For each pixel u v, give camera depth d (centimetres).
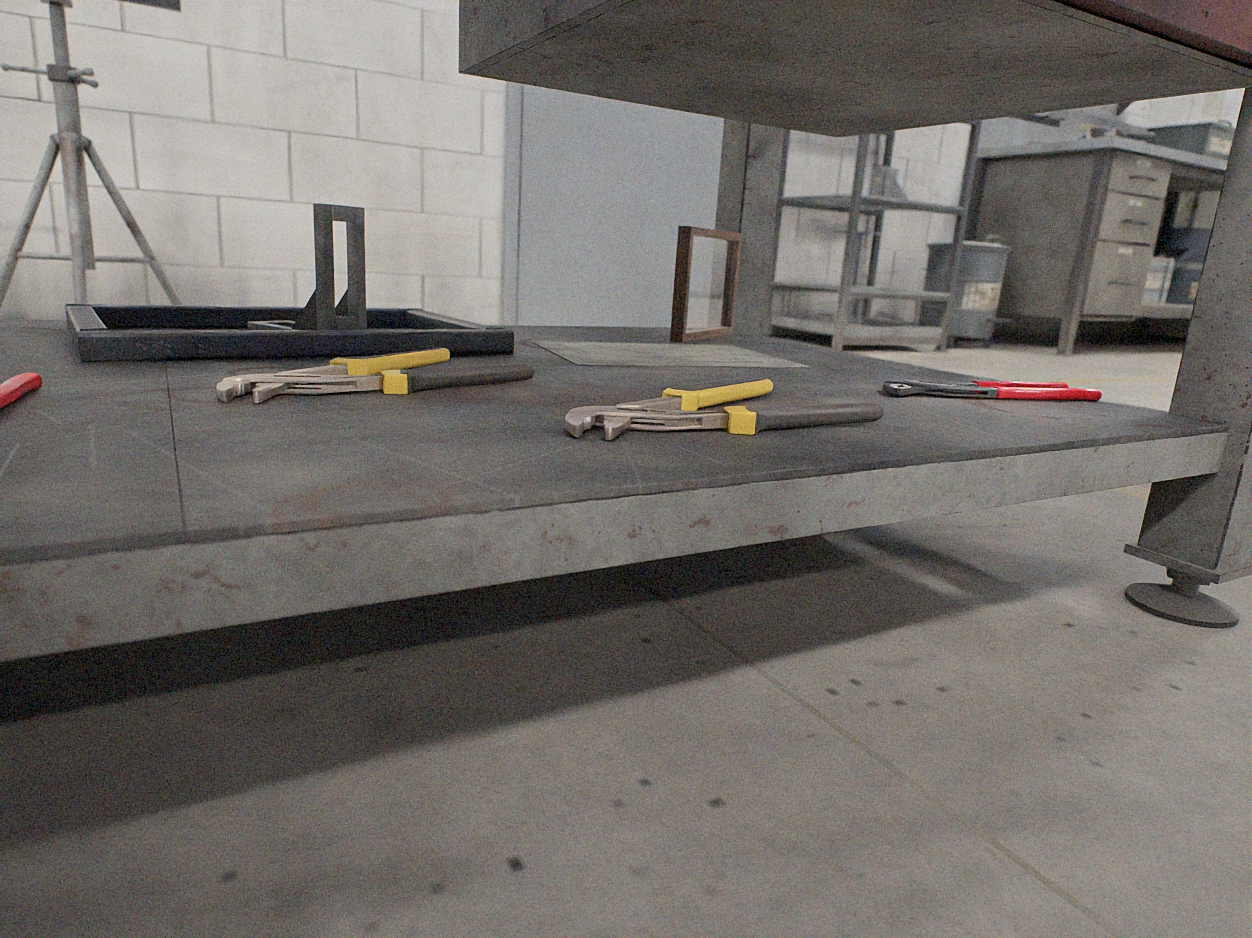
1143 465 69.4
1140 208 350.8
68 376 63.4
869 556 92.9
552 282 297.3
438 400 63.2
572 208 294.0
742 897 42.0
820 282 360.6
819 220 351.5
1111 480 67.5
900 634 73.5
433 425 54.6
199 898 39.8
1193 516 78.8
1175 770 55.5
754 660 67.0
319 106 245.4
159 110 226.1
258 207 244.1
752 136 132.9
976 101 77.8
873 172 325.9
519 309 293.6
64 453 42.7
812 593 81.5
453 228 274.5
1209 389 76.8
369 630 68.0
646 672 64.0
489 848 44.3
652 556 45.4
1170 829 49.4
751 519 48.4
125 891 39.9
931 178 378.1
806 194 344.8
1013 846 47.1
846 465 51.3
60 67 183.1
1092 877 45.0
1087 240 340.5
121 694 56.5
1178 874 45.7
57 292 225.0
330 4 240.1
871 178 326.3
